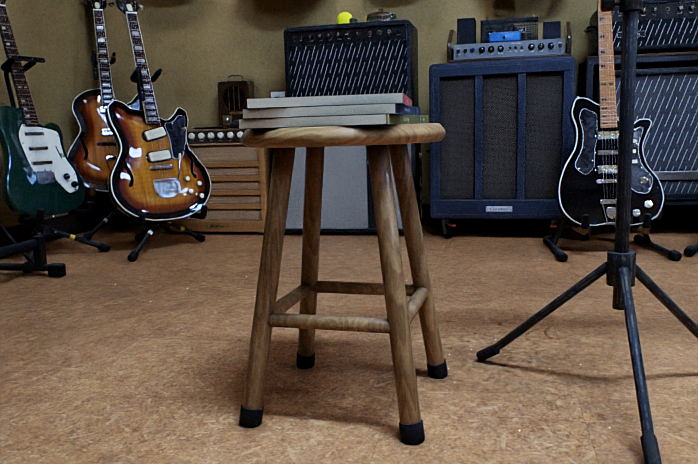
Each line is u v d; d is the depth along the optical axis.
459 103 2.561
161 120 2.602
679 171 2.484
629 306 1.000
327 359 1.316
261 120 0.937
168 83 3.171
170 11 3.110
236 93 3.011
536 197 2.544
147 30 3.149
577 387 1.140
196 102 3.158
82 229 3.150
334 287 1.206
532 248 2.404
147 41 3.158
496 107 2.527
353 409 1.079
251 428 1.021
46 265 2.167
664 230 2.701
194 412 1.086
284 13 2.999
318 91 2.775
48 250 2.678
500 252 2.348
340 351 1.361
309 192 1.158
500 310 1.622
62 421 1.067
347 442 0.966
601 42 2.243
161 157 2.545
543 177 2.525
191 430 1.021
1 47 2.627
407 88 2.675
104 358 1.362
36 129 2.433
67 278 2.140
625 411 1.040
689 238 2.506
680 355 1.278
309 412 1.073
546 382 1.166
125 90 3.224
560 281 1.896
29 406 1.131
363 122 0.891
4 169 2.318
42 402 1.146
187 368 1.290
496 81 2.512
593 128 2.237
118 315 1.683
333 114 0.909
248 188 2.890
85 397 1.162
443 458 0.911
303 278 1.214
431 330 1.175
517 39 2.553
